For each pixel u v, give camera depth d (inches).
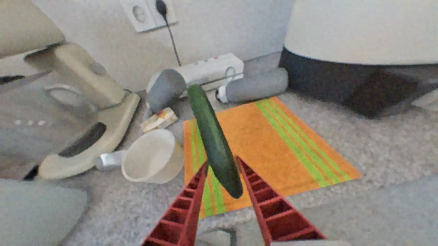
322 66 8.71
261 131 9.78
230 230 29.76
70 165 9.95
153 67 18.95
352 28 6.60
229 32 17.26
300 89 11.12
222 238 25.12
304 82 10.45
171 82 9.31
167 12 14.24
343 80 8.35
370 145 7.45
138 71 18.97
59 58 10.63
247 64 19.79
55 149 8.72
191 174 8.48
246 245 27.42
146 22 14.31
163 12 13.35
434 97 6.07
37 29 9.00
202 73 14.23
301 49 9.44
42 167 10.52
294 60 10.48
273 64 17.83
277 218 2.27
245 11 15.73
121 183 9.25
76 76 12.02
